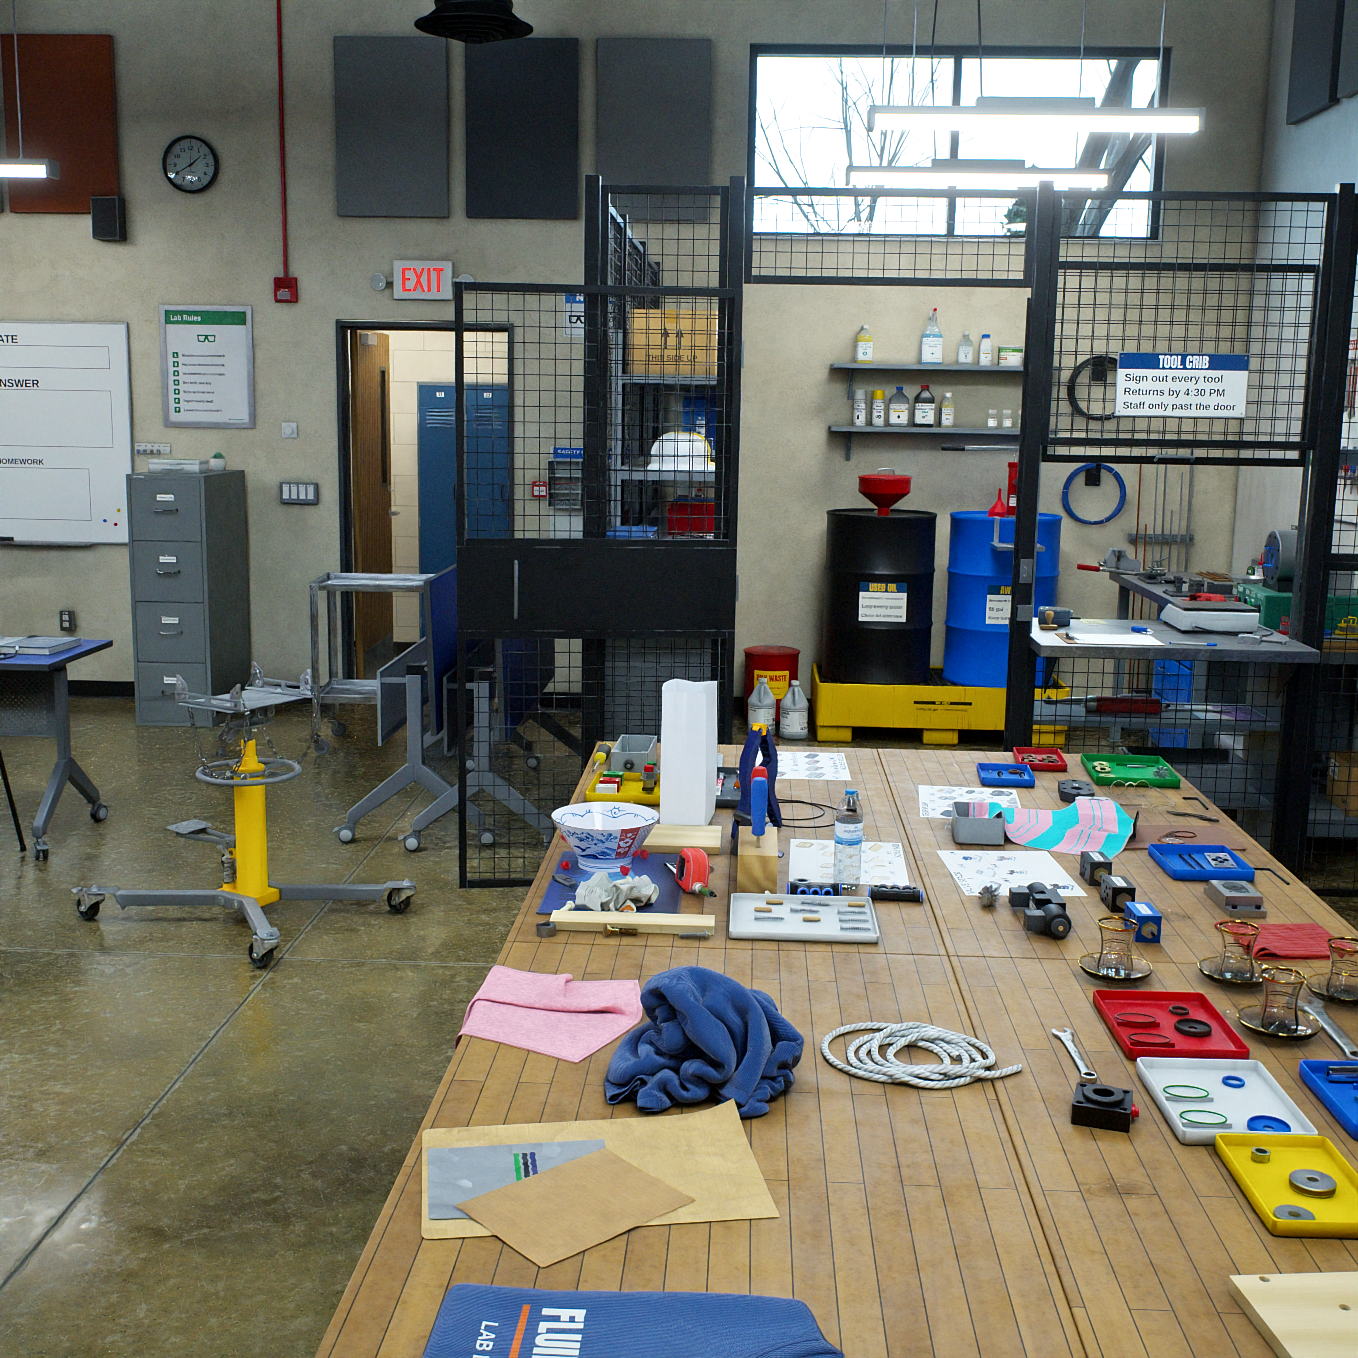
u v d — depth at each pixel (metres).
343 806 6.822
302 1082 4.091
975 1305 1.526
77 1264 3.224
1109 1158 1.828
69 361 8.781
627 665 5.482
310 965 4.925
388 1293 1.529
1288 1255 1.626
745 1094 1.917
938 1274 1.579
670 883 2.823
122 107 8.549
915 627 8.225
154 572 8.252
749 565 8.814
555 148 8.433
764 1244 1.630
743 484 8.739
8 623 9.067
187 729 8.313
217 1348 2.949
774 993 2.319
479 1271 1.570
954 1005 2.284
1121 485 8.556
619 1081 1.956
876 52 8.366
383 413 9.701
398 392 10.430
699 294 5.181
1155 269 5.209
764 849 2.809
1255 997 2.335
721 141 8.436
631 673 5.561
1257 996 2.339
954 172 7.475
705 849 3.018
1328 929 2.646
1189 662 6.910
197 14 8.449
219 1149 3.722
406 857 6.088
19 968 4.858
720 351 5.278
